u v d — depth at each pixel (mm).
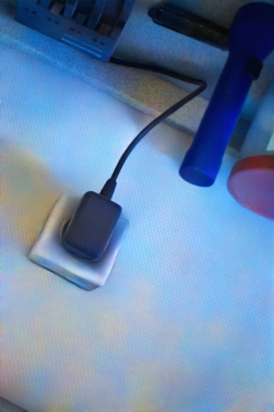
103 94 553
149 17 481
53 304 481
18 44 547
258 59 394
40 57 549
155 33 496
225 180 536
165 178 530
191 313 490
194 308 492
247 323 492
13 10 556
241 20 409
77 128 538
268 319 495
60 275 480
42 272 489
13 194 510
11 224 501
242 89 389
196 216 521
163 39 498
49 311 479
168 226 515
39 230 501
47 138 532
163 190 526
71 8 478
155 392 466
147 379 469
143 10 477
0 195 509
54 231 455
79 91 551
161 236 511
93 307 484
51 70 556
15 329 471
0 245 493
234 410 467
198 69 511
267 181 426
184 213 520
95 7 472
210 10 441
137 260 501
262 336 490
